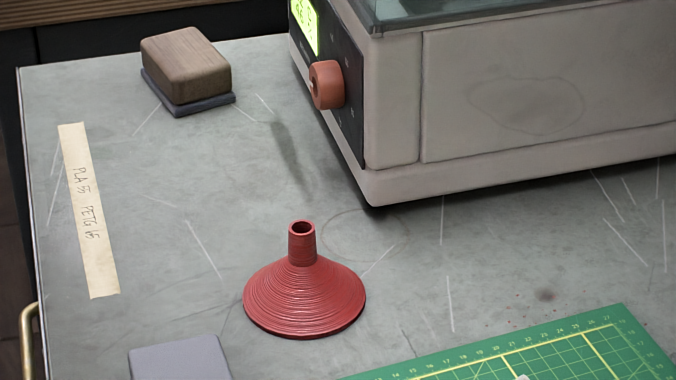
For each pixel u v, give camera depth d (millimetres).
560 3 791
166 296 783
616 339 743
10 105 1107
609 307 765
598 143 860
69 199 864
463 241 823
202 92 943
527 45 801
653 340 742
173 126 934
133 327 761
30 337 892
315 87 855
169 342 720
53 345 749
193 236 830
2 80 1092
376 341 749
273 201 860
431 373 722
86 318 768
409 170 831
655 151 877
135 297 783
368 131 809
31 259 1199
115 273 801
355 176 859
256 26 1125
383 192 833
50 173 889
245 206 856
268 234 831
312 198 862
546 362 728
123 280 796
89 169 891
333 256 812
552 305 772
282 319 752
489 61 800
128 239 828
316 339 751
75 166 894
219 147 912
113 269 804
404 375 721
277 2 1117
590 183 872
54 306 777
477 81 806
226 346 747
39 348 1968
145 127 934
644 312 766
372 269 802
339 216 846
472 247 818
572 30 804
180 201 861
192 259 811
